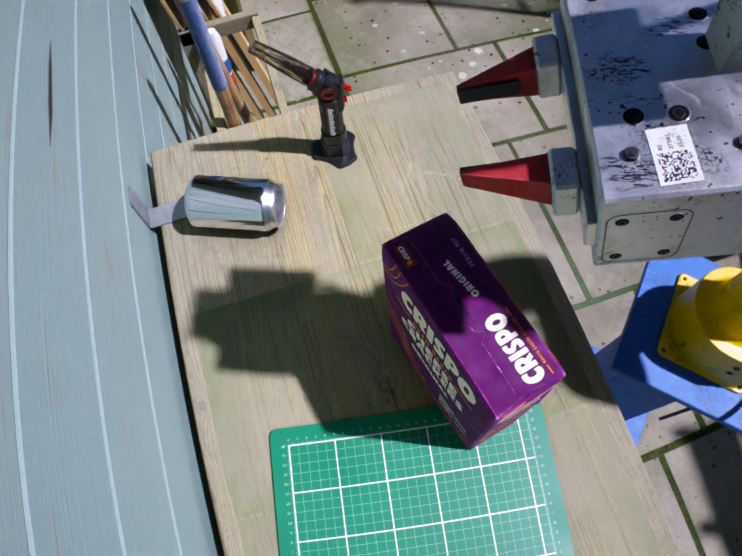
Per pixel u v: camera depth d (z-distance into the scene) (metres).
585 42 0.222
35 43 0.441
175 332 0.661
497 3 1.978
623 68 0.211
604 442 0.551
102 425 0.389
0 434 0.260
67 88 0.501
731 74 0.193
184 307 0.630
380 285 0.633
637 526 0.514
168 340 0.620
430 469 0.545
